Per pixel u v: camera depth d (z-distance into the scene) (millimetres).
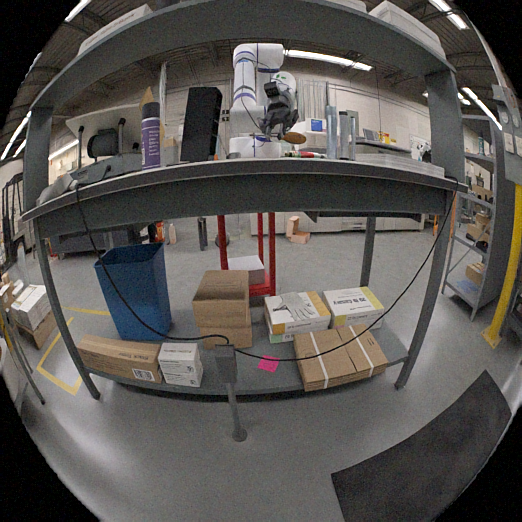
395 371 994
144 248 1068
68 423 509
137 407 810
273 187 563
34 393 470
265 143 1365
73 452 368
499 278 1094
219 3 351
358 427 750
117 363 722
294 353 951
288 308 1069
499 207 875
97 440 537
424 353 1050
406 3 1188
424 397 776
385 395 872
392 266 2189
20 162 2867
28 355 699
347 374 752
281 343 1014
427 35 369
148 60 3224
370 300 1090
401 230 3438
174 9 326
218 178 544
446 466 345
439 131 608
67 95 467
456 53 1552
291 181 562
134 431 680
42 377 645
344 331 978
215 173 482
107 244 1144
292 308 1068
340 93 4566
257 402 933
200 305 902
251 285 1628
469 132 4881
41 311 985
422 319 765
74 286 1810
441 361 945
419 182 525
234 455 677
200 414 851
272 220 1460
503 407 309
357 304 1070
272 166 489
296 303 1105
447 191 593
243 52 917
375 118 4771
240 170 486
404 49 459
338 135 2859
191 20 408
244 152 1402
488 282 1061
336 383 763
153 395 902
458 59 1613
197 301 906
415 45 396
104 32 294
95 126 687
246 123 784
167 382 767
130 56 488
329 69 4355
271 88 574
